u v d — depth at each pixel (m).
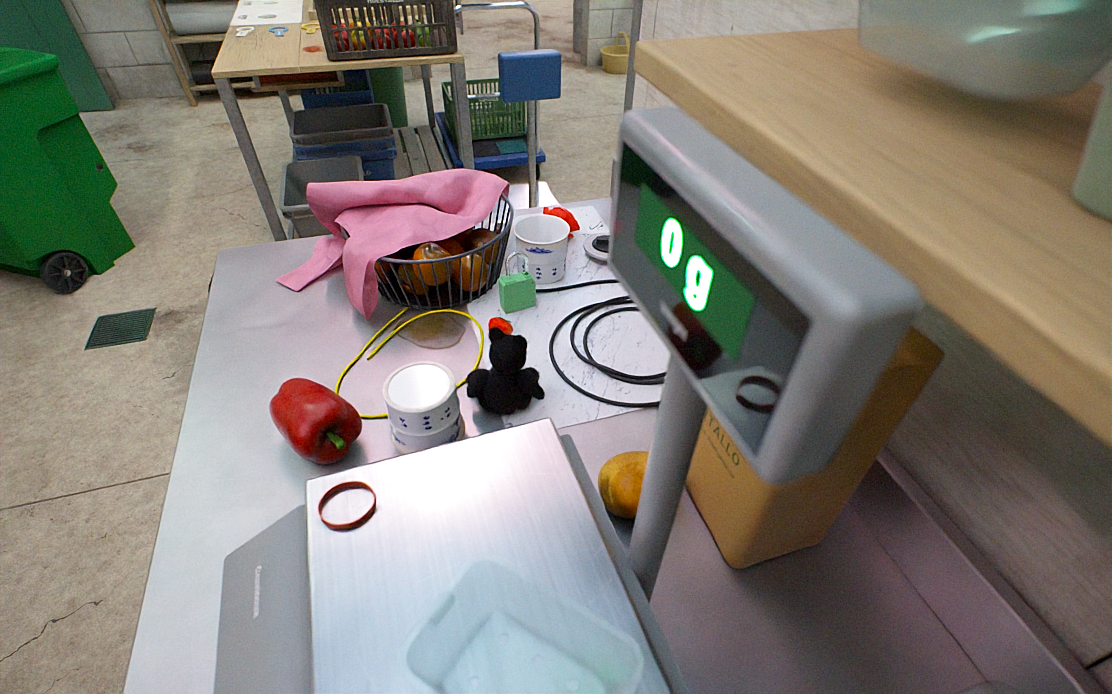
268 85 2.145
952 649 0.504
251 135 3.449
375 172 2.436
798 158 0.256
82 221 2.261
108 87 3.748
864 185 0.233
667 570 0.550
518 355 0.620
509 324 0.772
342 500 0.477
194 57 3.784
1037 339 0.172
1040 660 0.434
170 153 3.237
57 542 1.506
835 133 0.273
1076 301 0.178
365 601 0.416
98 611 1.379
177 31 3.508
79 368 1.975
